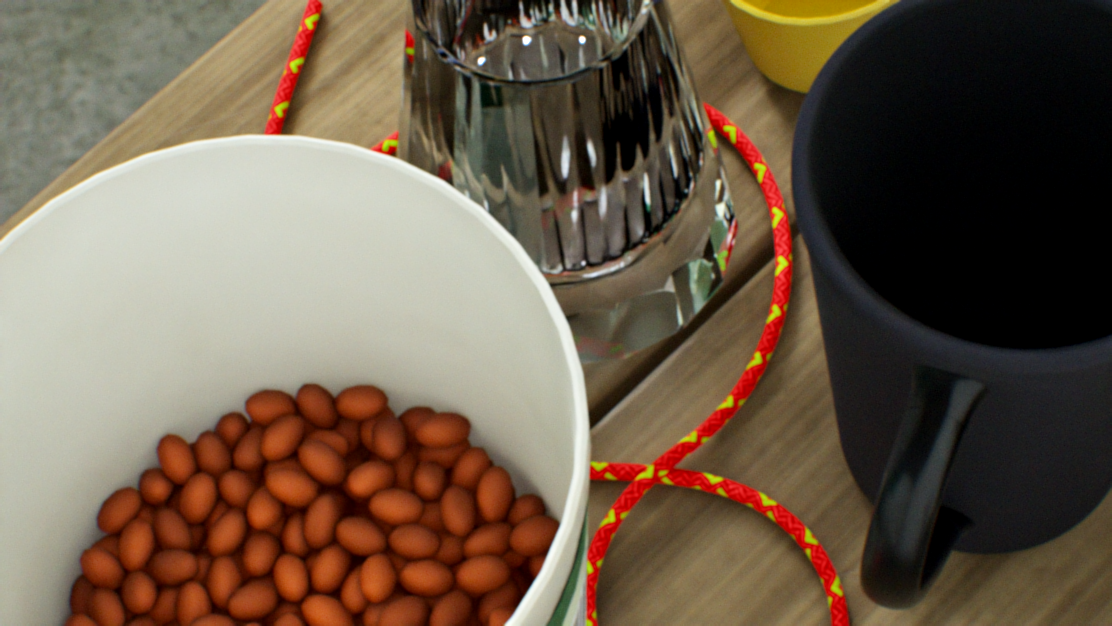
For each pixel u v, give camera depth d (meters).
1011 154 0.613
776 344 0.669
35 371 0.580
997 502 0.602
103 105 1.703
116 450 0.624
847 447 0.632
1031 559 0.639
